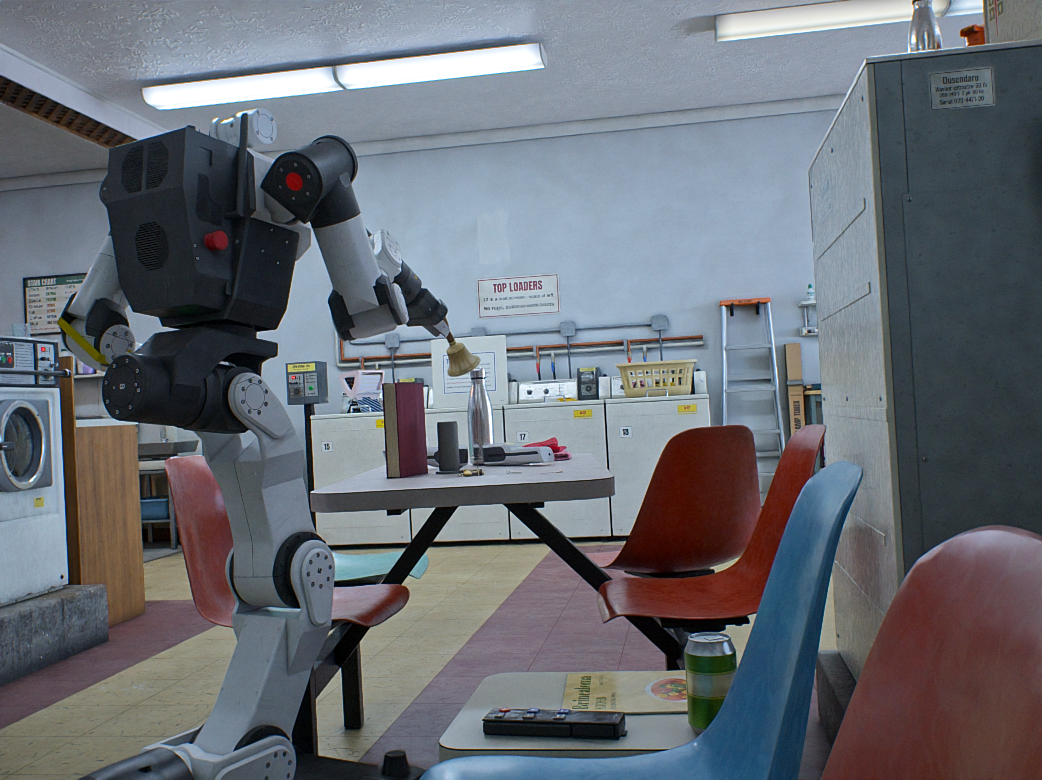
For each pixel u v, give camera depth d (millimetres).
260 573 1853
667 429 6450
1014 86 1794
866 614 2177
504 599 4725
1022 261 1787
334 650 2589
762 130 7228
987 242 1796
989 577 476
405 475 2365
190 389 1687
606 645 3718
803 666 817
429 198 7627
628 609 2076
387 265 2016
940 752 480
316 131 7355
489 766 1195
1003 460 1789
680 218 7318
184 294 1689
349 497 1990
